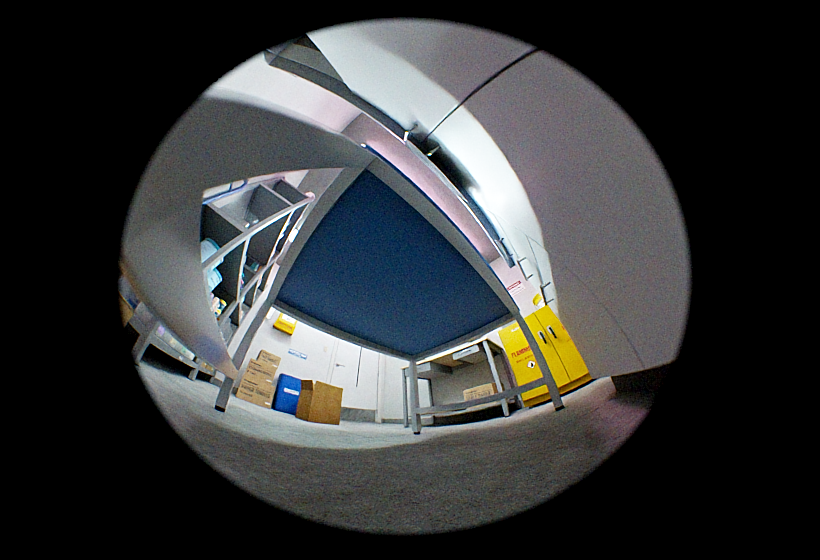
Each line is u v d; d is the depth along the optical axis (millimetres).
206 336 95
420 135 377
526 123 82
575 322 324
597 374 228
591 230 114
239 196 809
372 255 631
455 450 313
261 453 116
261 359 1348
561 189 121
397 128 421
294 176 1427
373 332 1026
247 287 1181
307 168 119
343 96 306
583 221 120
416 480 134
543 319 1224
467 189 549
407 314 896
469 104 113
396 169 421
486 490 65
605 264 115
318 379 1949
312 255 616
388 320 932
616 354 127
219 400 264
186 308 53
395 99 217
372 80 162
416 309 868
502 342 1411
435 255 640
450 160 402
